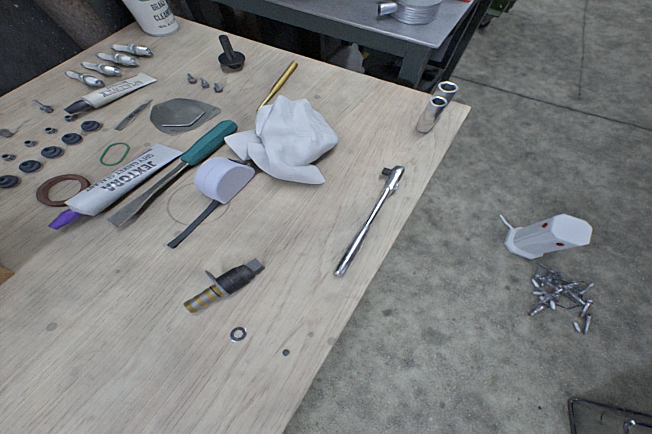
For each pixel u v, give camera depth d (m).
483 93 1.587
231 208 0.360
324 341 0.293
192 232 0.344
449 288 1.088
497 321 1.038
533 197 1.284
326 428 0.884
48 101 0.434
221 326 0.297
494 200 1.271
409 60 0.485
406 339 1.003
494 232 1.200
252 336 0.294
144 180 0.376
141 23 0.494
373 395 0.925
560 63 1.718
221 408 0.266
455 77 1.643
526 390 0.944
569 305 1.071
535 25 1.887
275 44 1.060
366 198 0.371
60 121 0.417
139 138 0.407
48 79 0.455
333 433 0.879
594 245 1.184
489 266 1.131
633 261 1.157
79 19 0.481
